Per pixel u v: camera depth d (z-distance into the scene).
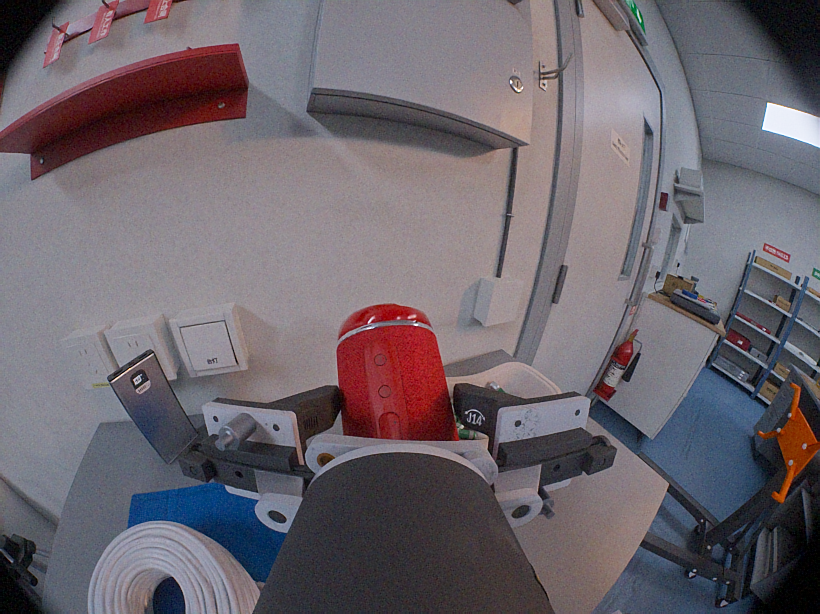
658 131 0.556
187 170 0.184
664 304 0.962
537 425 0.080
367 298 0.356
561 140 0.359
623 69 0.341
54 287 0.126
